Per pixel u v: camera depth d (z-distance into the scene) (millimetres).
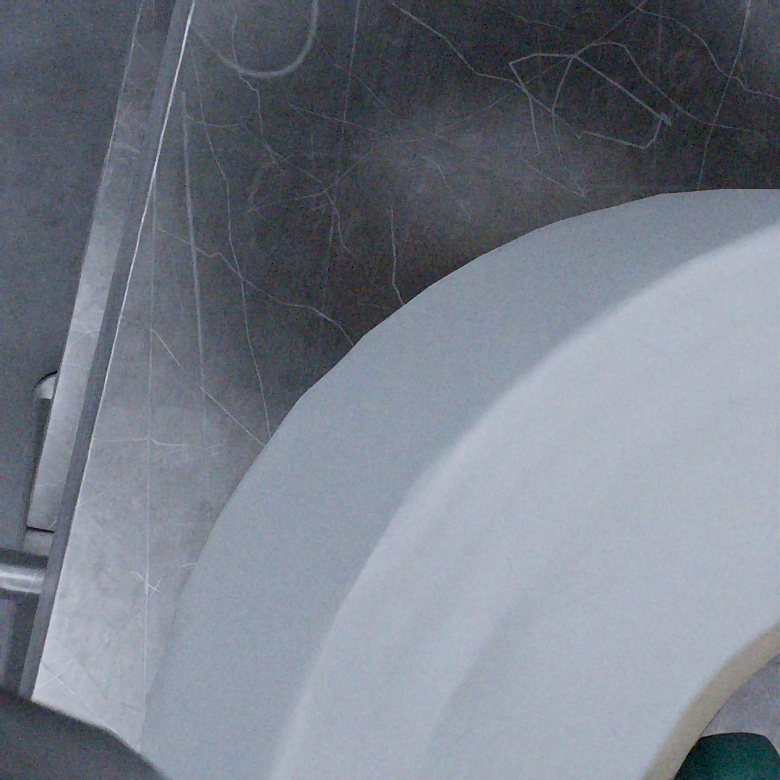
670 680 186
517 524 179
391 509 179
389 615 176
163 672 220
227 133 303
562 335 182
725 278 183
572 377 179
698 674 187
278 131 304
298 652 179
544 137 309
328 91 302
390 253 315
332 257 314
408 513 176
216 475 329
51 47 1198
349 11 297
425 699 178
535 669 182
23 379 1293
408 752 178
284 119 303
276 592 193
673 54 306
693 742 188
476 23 300
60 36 1196
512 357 185
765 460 187
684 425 183
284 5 295
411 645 177
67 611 338
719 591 187
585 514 181
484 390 183
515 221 315
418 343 210
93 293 1038
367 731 176
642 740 186
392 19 298
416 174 310
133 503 330
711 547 186
